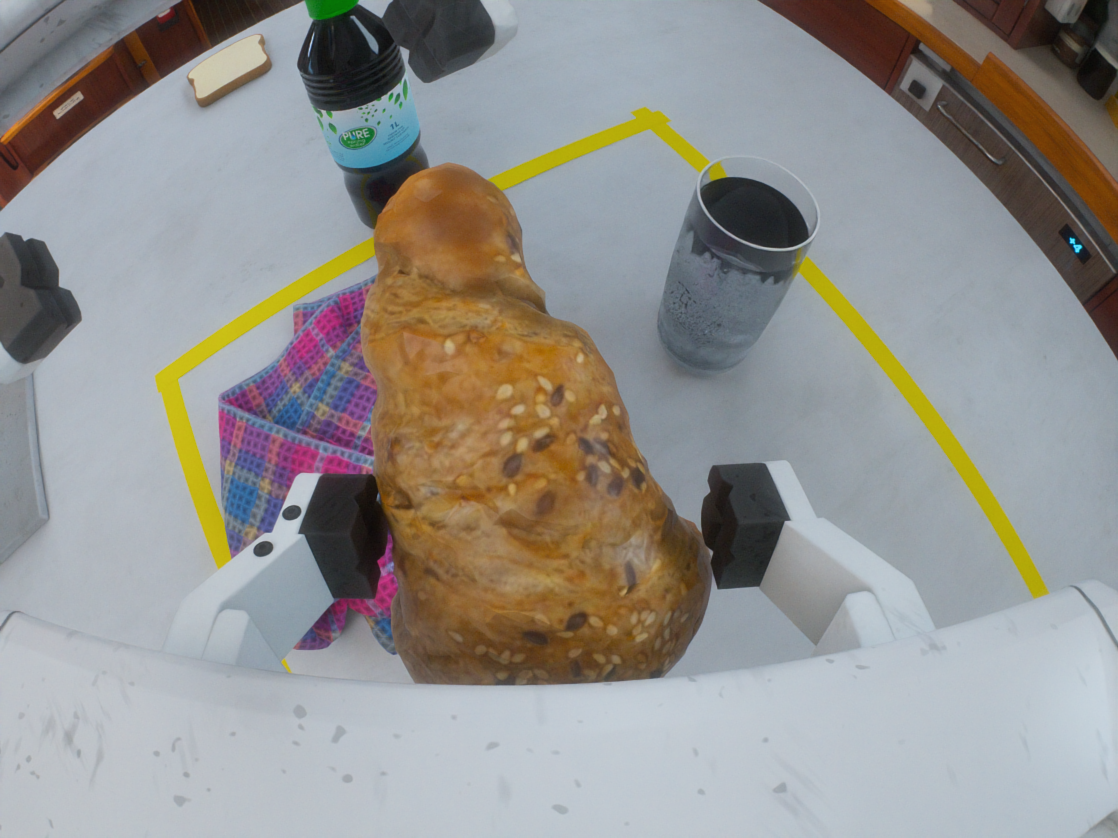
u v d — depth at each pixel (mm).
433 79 86
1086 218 576
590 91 468
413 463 90
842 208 420
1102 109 607
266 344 375
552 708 54
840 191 427
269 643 82
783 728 50
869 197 426
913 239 411
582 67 483
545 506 86
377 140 314
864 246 405
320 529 86
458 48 77
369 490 98
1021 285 399
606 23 518
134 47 1530
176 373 367
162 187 445
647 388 360
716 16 532
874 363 367
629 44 501
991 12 617
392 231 93
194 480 338
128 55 1530
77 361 375
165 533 324
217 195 434
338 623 291
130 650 55
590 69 482
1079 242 582
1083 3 479
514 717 53
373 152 322
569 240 402
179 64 1773
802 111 467
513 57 491
